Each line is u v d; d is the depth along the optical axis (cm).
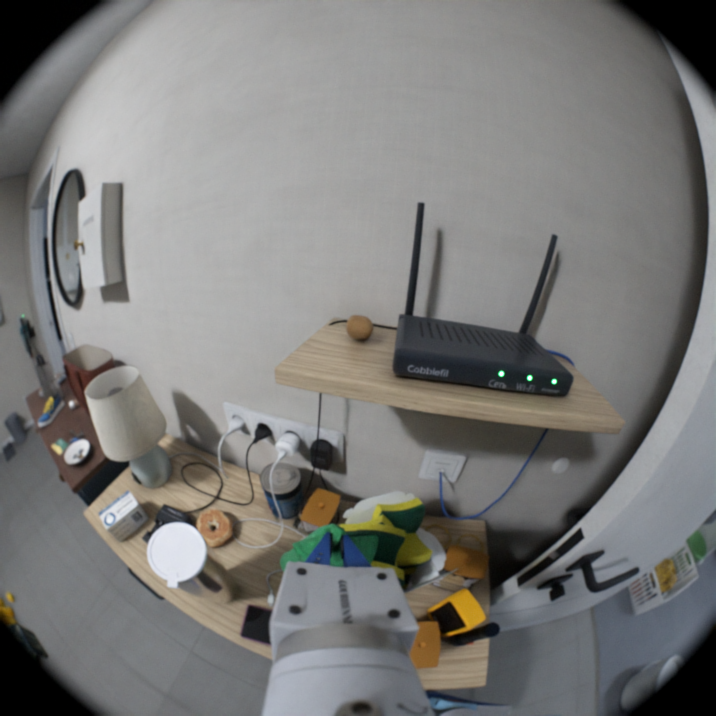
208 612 25.5
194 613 24.1
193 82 22.7
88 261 40.1
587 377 33.0
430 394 21.0
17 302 80.3
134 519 35.2
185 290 43.6
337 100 24.3
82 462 39.9
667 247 18.7
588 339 30.6
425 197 29.0
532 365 20.8
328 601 8.9
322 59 20.5
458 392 21.6
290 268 37.4
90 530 68.8
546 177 23.1
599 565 22.6
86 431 50.1
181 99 24.7
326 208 32.4
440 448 45.4
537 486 44.8
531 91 16.7
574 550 20.6
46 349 109.7
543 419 19.3
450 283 33.3
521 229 27.5
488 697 27.7
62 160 32.0
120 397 36.3
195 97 24.7
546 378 20.0
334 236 34.0
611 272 25.3
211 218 36.1
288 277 38.1
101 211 33.1
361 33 16.8
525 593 28.4
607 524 17.0
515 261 29.6
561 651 36.2
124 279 47.0
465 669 18.5
